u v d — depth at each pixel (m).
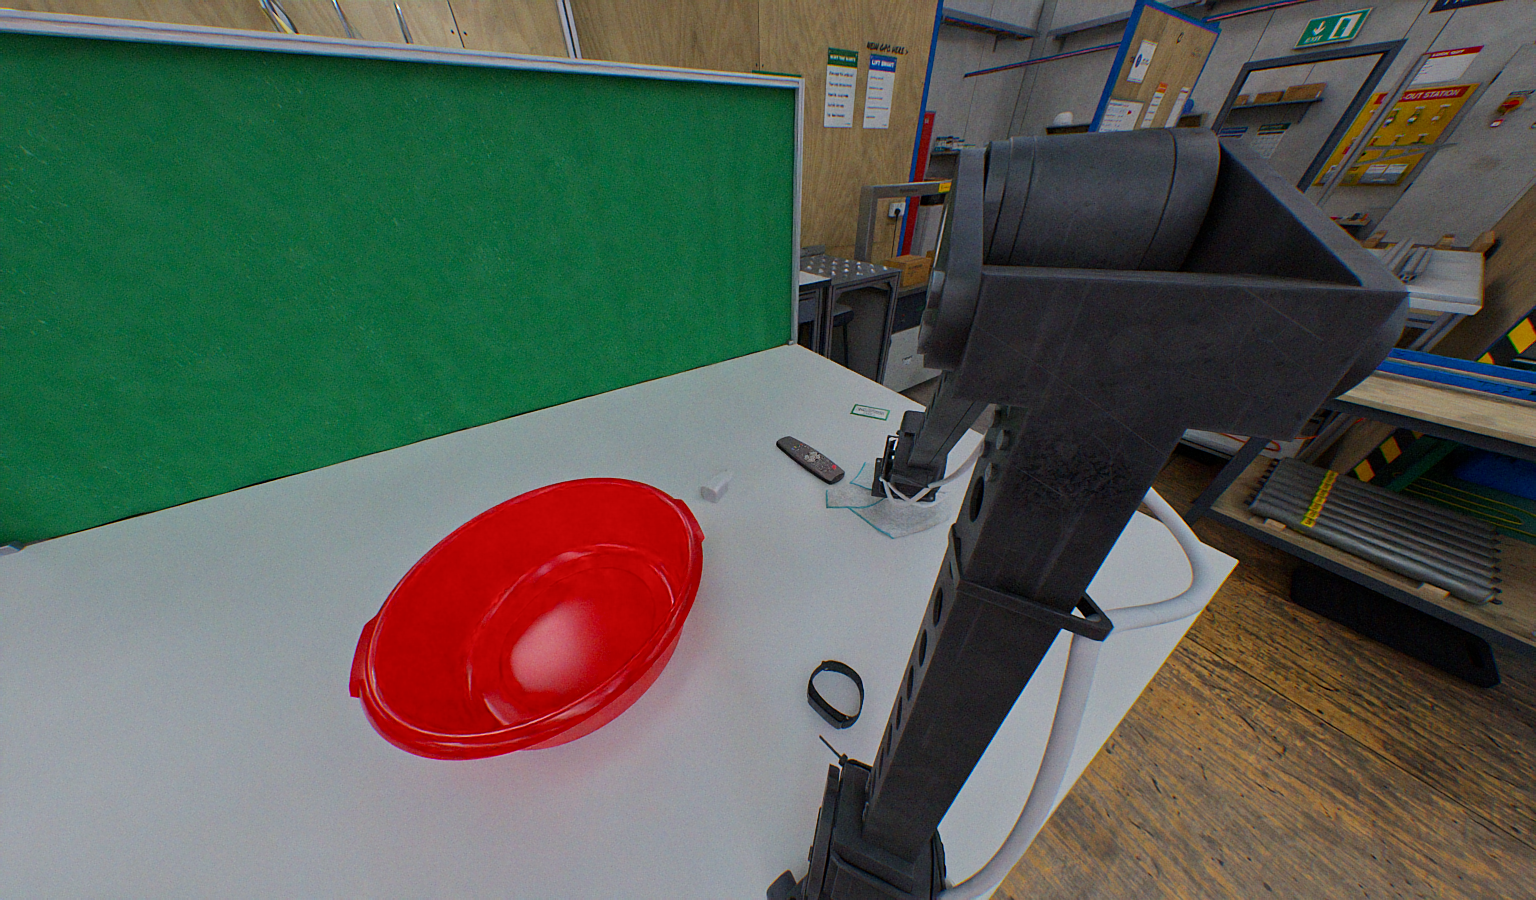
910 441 0.492
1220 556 0.656
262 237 0.724
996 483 0.112
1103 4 4.851
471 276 0.915
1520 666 1.187
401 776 0.444
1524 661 1.198
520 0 1.309
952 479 0.389
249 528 0.774
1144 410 0.090
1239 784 0.983
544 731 0.358
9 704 0.519
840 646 0.550
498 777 0.441
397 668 0.432
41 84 0.557
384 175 0.767
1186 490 1.852
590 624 0.584
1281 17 3.931
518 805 0.421
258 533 0.762
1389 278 0.076
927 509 0.738
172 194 0.655
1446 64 3.389
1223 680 1.179
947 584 0.148
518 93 0.809
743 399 1.154
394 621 0.460
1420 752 1.025
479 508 0.803
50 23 0.531
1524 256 1.546
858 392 1.169
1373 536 1.155
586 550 0.694
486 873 0.380
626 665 0.399
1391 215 3.610
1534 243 1.560
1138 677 0.507
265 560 0.707
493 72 0.776
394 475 0.901
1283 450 1.667
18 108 0.556
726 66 1.723
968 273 0.096
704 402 1.145
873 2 1.937
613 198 0.986
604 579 0.648
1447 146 1.640
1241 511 1.330
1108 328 0.085
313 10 1.108
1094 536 0.107
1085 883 0.856
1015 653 0.135
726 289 1.271
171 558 0.717
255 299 0.758
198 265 0.704
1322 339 0.075
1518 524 1.421
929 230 5.358
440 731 0.357
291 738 0.478
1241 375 0.081
